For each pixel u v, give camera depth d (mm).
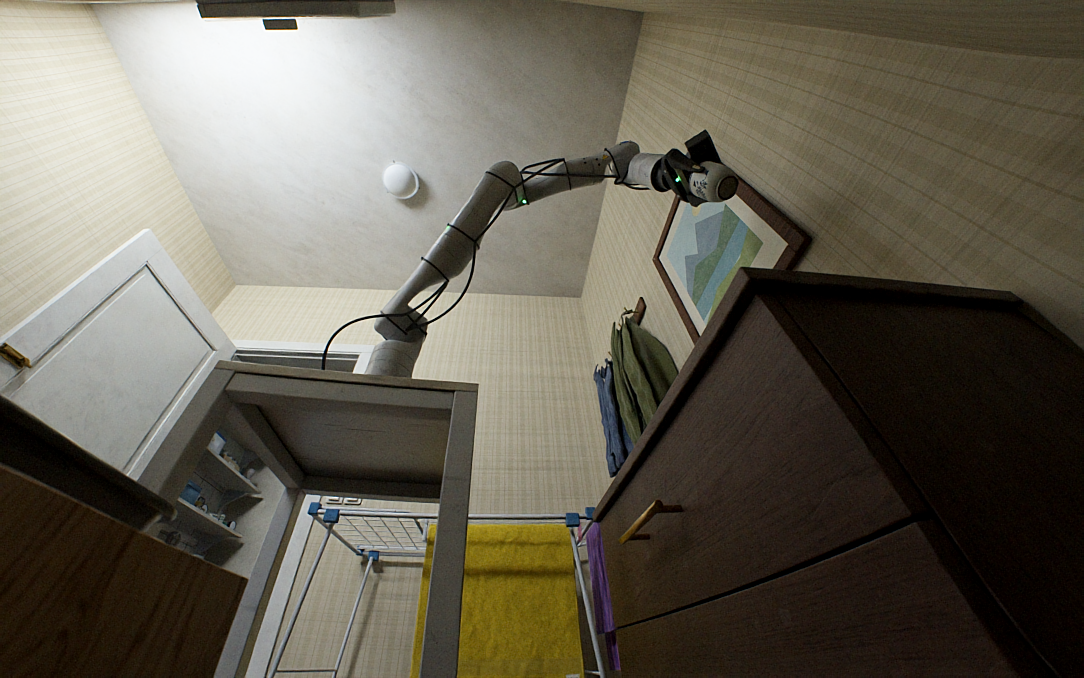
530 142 2001
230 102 1755
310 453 616
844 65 583
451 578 329
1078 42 243
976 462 201
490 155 2045
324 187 2131
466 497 388
